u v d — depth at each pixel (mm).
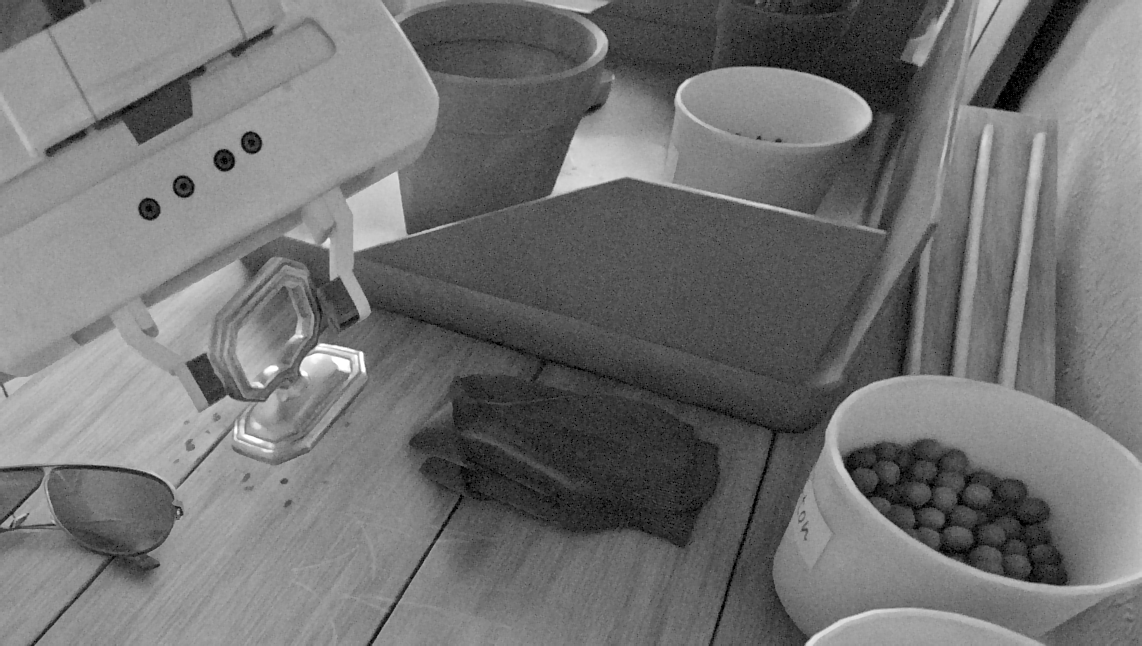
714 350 428
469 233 452
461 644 364
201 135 285
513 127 454
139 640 369
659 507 403
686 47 747
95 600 384
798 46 603
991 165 631
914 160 477
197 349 504
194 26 231
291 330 514
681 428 437
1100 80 718
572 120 476
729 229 381
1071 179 681
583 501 403
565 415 445
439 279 484
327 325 520
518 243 441
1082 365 517
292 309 529
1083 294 561
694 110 549
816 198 509
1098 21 800
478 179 488
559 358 481
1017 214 585
